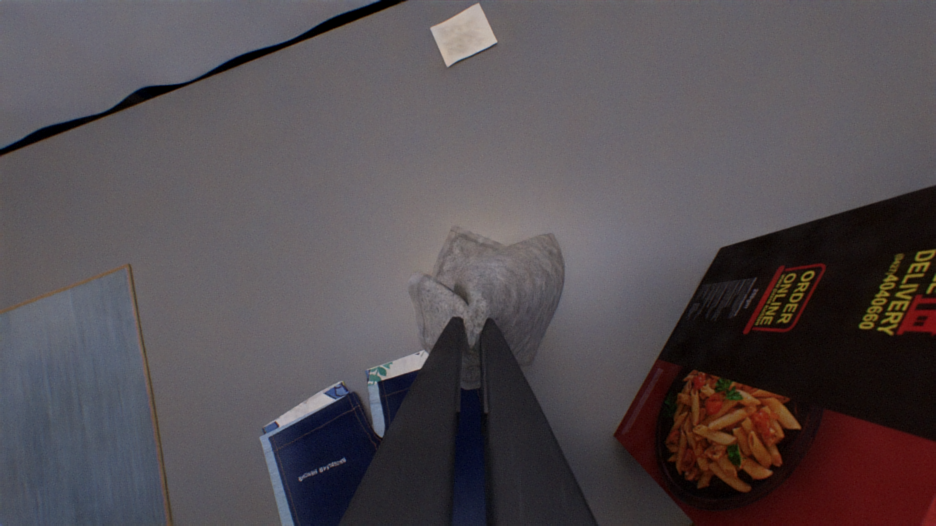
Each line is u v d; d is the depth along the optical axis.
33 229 0.417
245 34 0.401
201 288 0.381
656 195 0.344
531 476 0.097
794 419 0.166
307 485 0.329
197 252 0.389
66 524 0.355
